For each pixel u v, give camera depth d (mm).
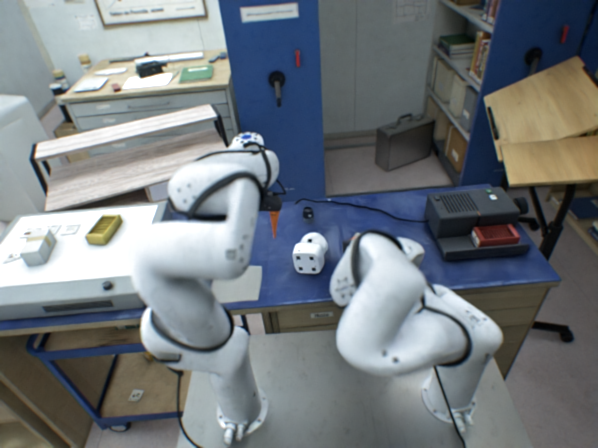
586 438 1647
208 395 1021
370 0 3029
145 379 1775
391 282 563
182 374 805
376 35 3190
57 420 1596
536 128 1764
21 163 2747
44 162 2205
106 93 2585
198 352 695
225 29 2152
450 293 825
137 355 1873
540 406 1758
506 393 970
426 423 930
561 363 1903
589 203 2635
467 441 894
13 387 1390
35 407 1484
